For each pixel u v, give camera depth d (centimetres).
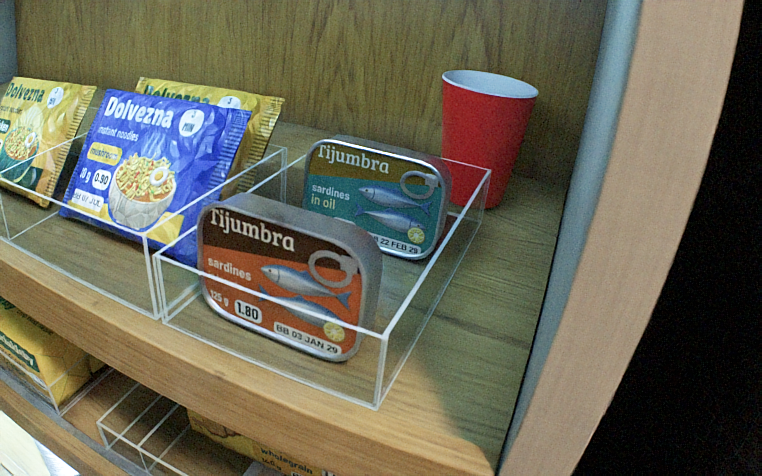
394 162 37.9
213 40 64.4
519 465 21.7
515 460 21.7
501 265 41.2
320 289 28.5
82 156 39.6
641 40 13.2
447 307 35.9
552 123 54.0
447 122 46.2
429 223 38.6
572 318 17.8
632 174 15.0
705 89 13.0
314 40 59.6
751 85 43.7
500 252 43.0
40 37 76.2
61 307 30.9
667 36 12.9
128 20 67.9
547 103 53.2
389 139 61.7
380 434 24.5
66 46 74.6
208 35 64.3
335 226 28.3
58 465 61.5
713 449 33.2
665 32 12.9
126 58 70.9
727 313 39.7
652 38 13.1
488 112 43.2
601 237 16.2
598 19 47.4
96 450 44.9
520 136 45.7
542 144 55.3
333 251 27.2
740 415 30.7
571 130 53.5
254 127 40.3
